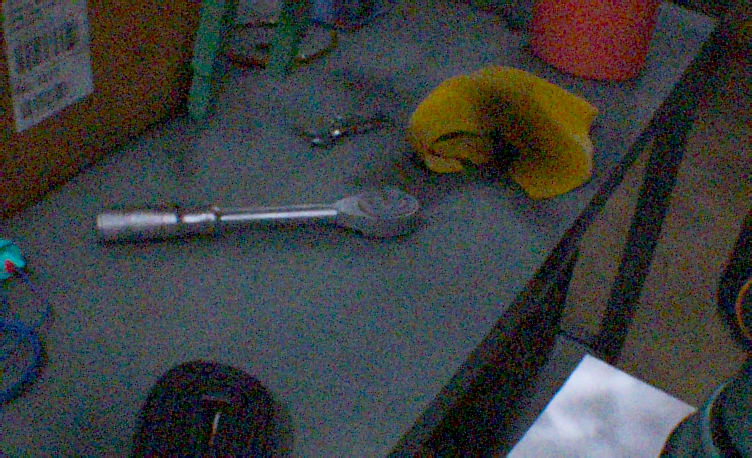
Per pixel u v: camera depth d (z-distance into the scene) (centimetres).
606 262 212.8
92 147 73.0
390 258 66.0
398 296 62.4
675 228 228.2
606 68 95.2
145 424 46.9
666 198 135.6
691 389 176.7
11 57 60.2
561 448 69.1
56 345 54.9
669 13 120.3
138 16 72.1
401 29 103.7
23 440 47.8
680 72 101.8
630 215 231.6
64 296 59.0
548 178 77.0
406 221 67.5
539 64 98.7
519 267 66.3
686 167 257.1
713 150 268.6
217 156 76.2
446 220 70.8
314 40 98.9
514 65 97.7
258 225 66.2
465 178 76.4
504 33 105.7
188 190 71.4
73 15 64.7
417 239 68.3
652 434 70.8
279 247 66.0
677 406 73.7
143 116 78.0
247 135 79.6
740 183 252.5
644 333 191.3
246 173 74.2
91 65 69.0
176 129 79.7
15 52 60.4
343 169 76.0
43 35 62.5
